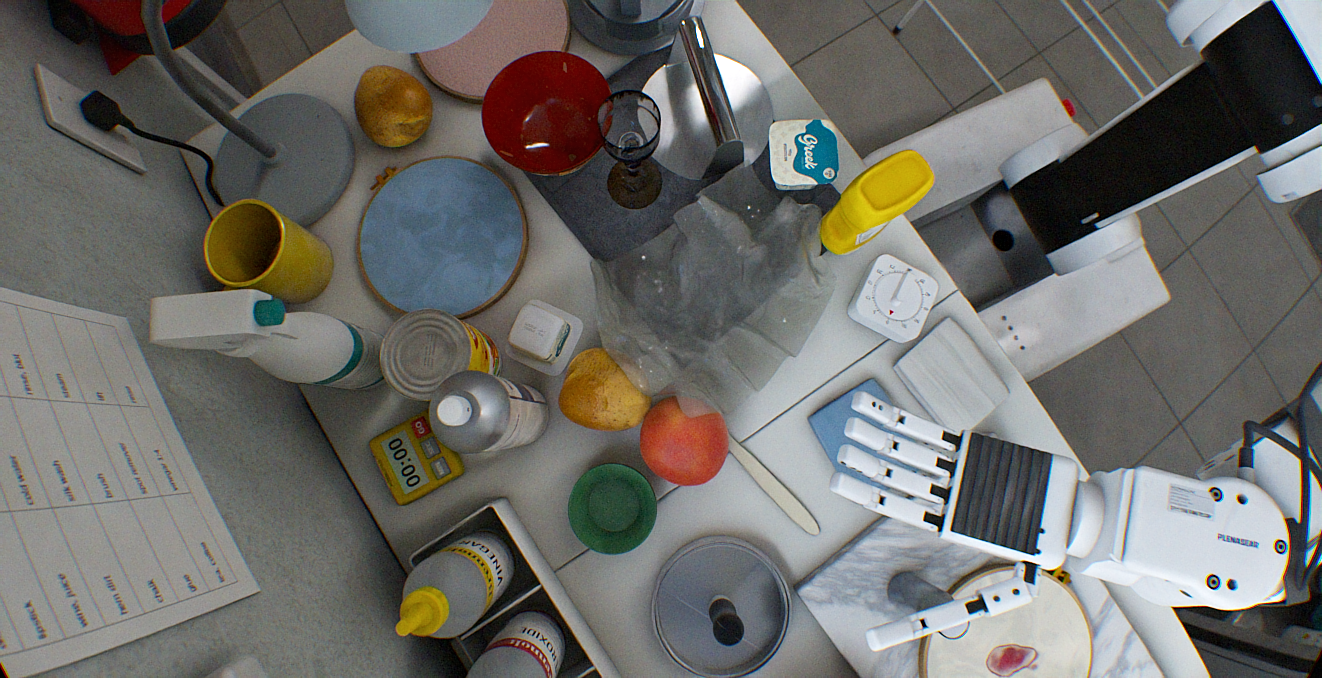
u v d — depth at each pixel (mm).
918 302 589
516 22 652
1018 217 1324
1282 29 451
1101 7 1652
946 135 1180
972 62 1617
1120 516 367
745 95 644
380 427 597
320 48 1621
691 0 644
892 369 607
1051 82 1611
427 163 627
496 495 587
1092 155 760
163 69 724
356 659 432
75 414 318
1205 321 1508
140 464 347
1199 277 1527
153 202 537
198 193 639
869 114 1591
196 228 592
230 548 379
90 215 433
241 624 350
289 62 1615
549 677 456
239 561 380
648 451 530
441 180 624
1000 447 431
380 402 601
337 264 622
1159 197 690
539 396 574
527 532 576
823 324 614
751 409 600
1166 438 1461
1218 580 333
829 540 581
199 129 737
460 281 608
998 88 1606
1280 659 1020
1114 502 379
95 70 549
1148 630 565
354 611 468
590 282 620
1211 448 1456
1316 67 424
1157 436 1462
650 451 528
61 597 244
